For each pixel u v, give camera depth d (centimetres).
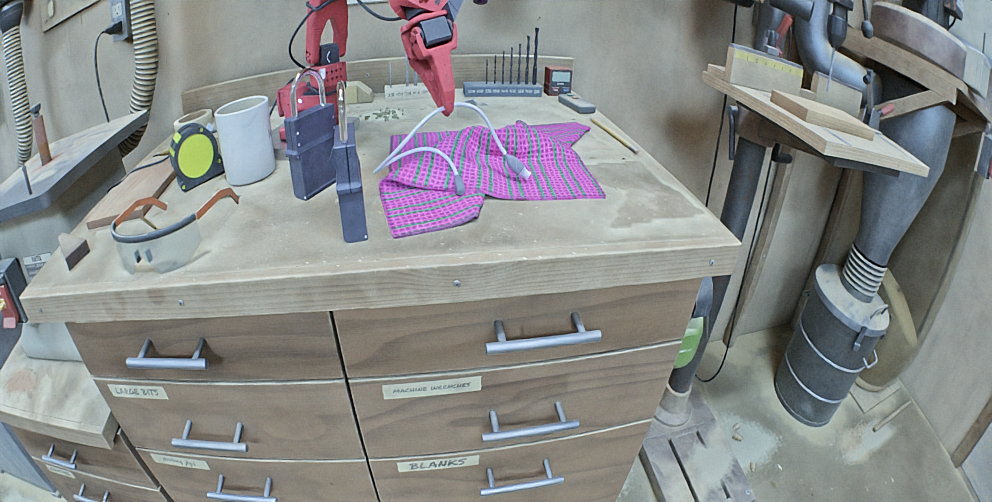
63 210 48.2
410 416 56.4
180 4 71.9
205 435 53.8
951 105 66.1
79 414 48.1
